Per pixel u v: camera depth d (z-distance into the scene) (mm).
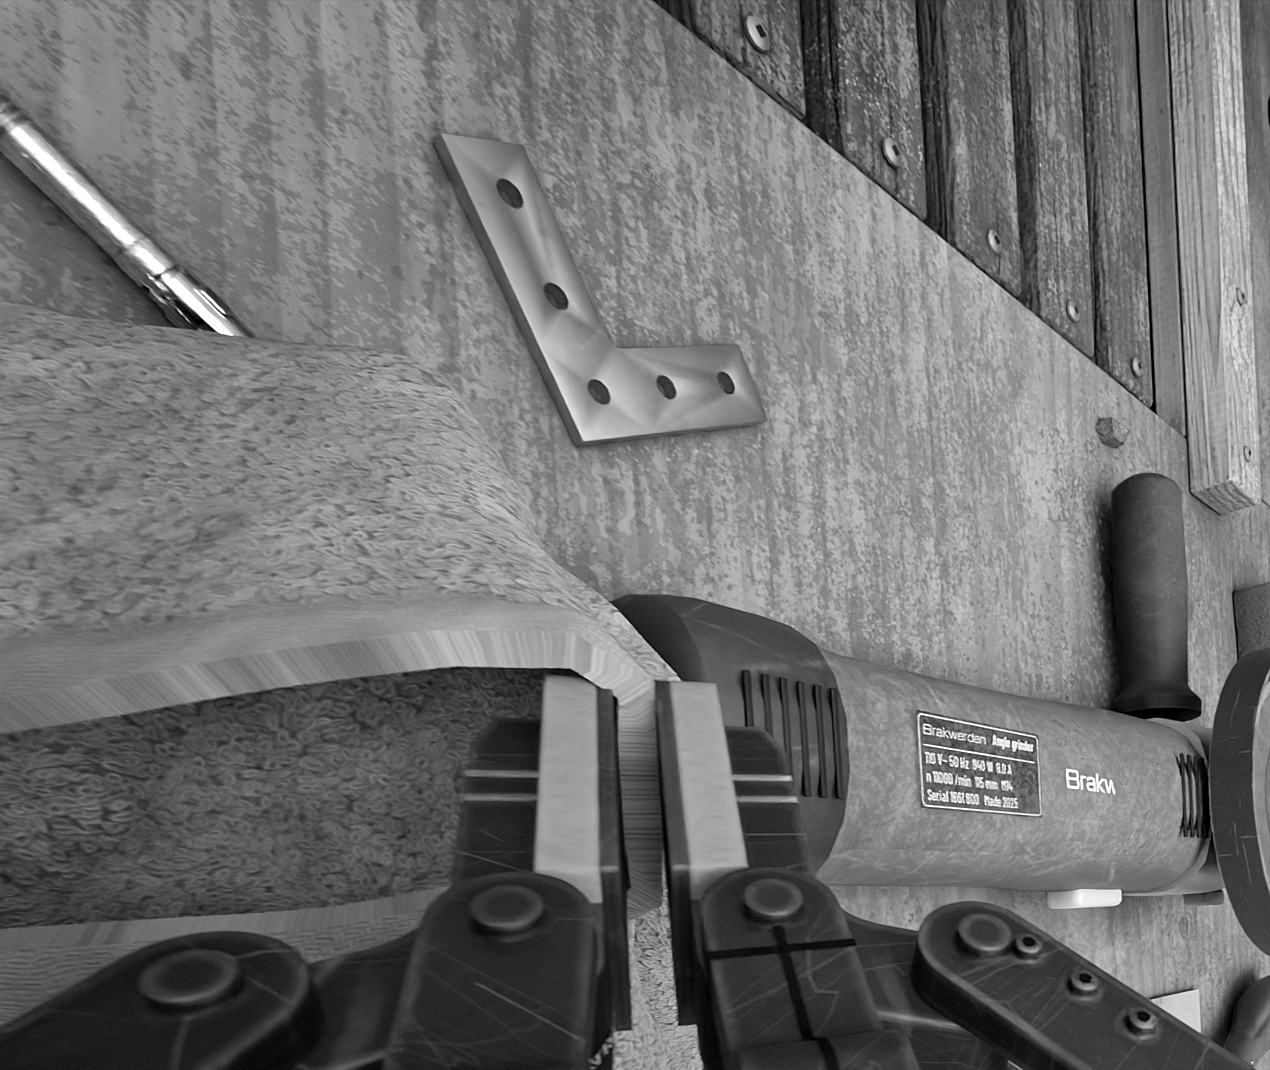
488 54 211
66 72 156
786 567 276
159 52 165
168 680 97
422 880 135
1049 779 276
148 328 139
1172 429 479
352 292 188
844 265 297
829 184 293
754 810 102
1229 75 486
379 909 108
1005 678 360
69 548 110
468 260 206
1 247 150
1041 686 380
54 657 99
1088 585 410
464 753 136
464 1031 68
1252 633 530
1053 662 387
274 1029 65
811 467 284
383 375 138
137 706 99
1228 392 477
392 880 136
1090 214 434
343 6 188
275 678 99
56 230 155
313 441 125
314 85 184
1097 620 416
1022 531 371
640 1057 177
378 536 112
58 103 155
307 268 182
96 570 108
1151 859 334
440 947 72
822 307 289
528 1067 67
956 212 344
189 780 133
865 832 223
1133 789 311
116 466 119
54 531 112
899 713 229
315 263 183
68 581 107
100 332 135
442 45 203
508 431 212
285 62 180
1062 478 395
